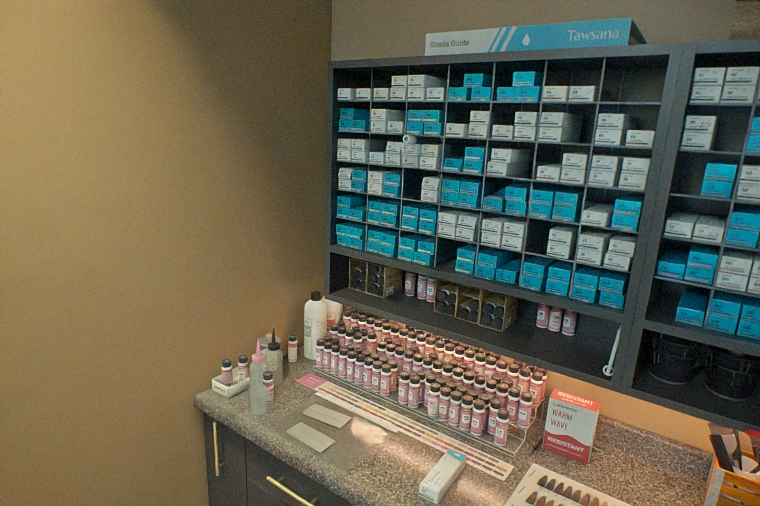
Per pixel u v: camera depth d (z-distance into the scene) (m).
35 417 1.172
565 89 1.086
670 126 0.962
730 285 0.978
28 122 1.051
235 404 1.500
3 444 1.126
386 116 1.397
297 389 1.598
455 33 1.205
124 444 1.375
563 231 1.157
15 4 0.994
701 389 1.102
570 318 1.354
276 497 1.412
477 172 1.252
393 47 1.589
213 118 1.413
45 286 1.137
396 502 1.135
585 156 1.091
